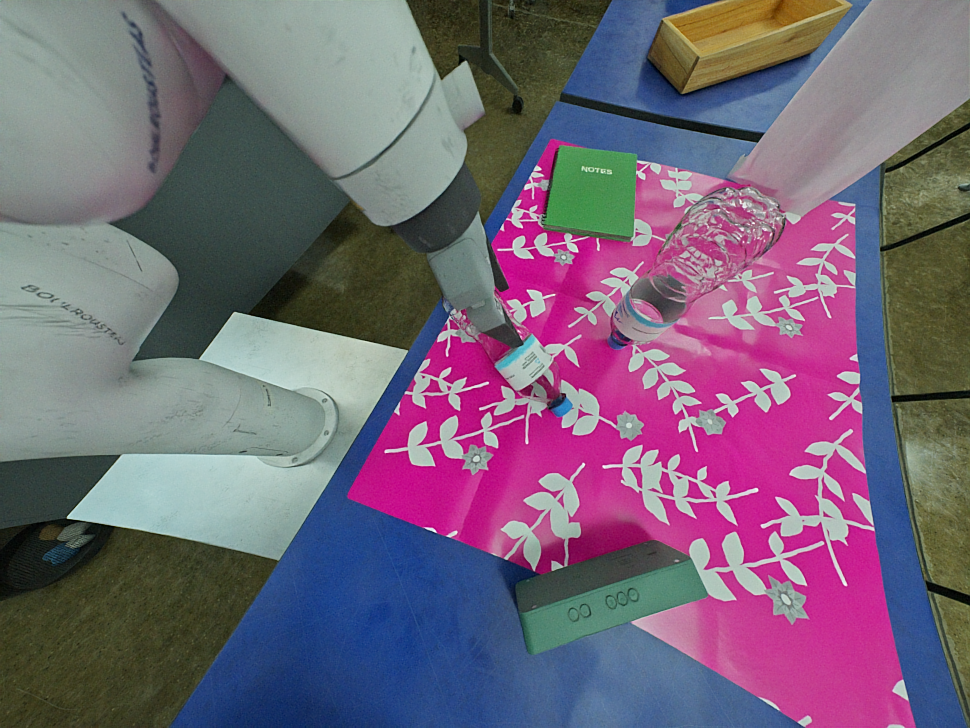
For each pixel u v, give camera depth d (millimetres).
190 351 808
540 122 1796
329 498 301
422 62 114
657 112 565
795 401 343
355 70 99
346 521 293
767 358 364
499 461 314
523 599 237
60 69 79
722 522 294
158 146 100
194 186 699
